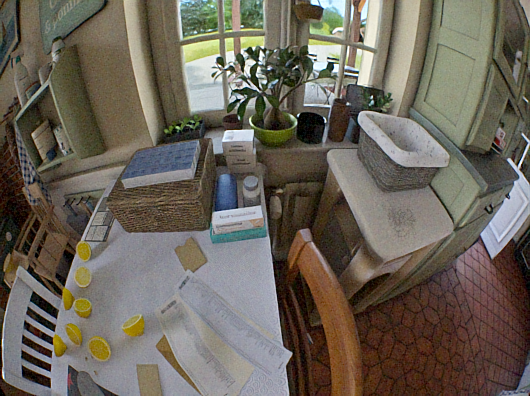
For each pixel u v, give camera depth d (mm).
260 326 324
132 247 426
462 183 391
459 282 925
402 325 847
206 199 459
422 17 343
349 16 502
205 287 375
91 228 448
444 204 485
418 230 398
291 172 761
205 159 478
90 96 419
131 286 351
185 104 681
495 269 830
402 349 735
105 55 354
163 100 660
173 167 407
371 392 600
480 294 755
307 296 1042
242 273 404
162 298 346
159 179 409
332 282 286
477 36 166
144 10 391
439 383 453
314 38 571
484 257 988
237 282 389
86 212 754
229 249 445
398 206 459
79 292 296
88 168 605
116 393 164
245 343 298
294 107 754
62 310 235
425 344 702
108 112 485
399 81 582
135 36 390
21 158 306
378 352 766
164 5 404
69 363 148
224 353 279
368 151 539
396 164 419
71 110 339
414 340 750
